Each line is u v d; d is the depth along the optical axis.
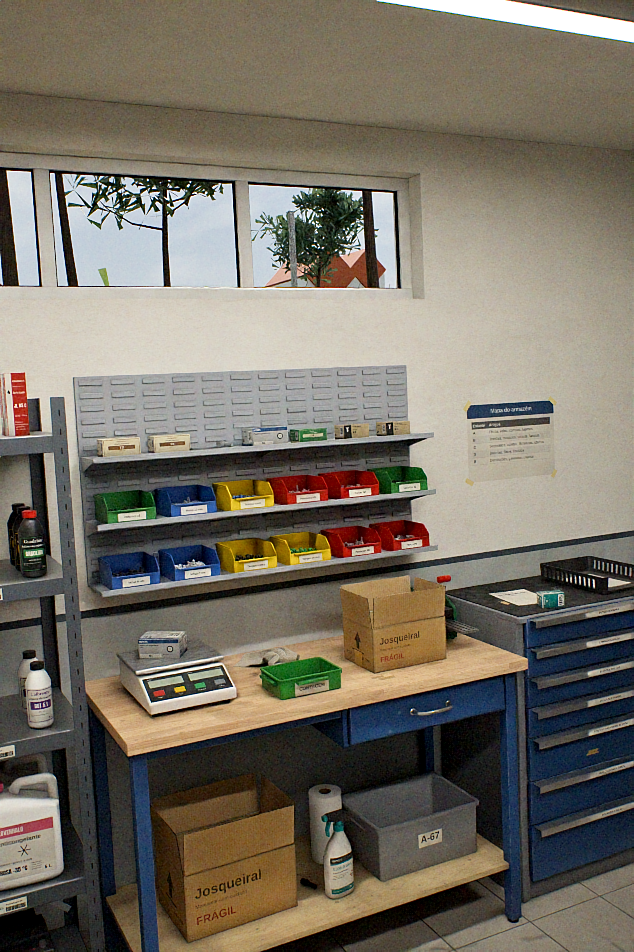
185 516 2.845
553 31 2.439
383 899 2.851
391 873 2.963
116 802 3.003
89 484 2.874
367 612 2.855
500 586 3.527
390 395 3.333
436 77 2.764
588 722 3.217
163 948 2.652
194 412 3.015
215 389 3.037
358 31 2.376
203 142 2.989
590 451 3.794
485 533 3.586
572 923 3.032
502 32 2.429
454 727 3.457
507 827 3.020
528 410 3.637
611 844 3.302
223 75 2.659
